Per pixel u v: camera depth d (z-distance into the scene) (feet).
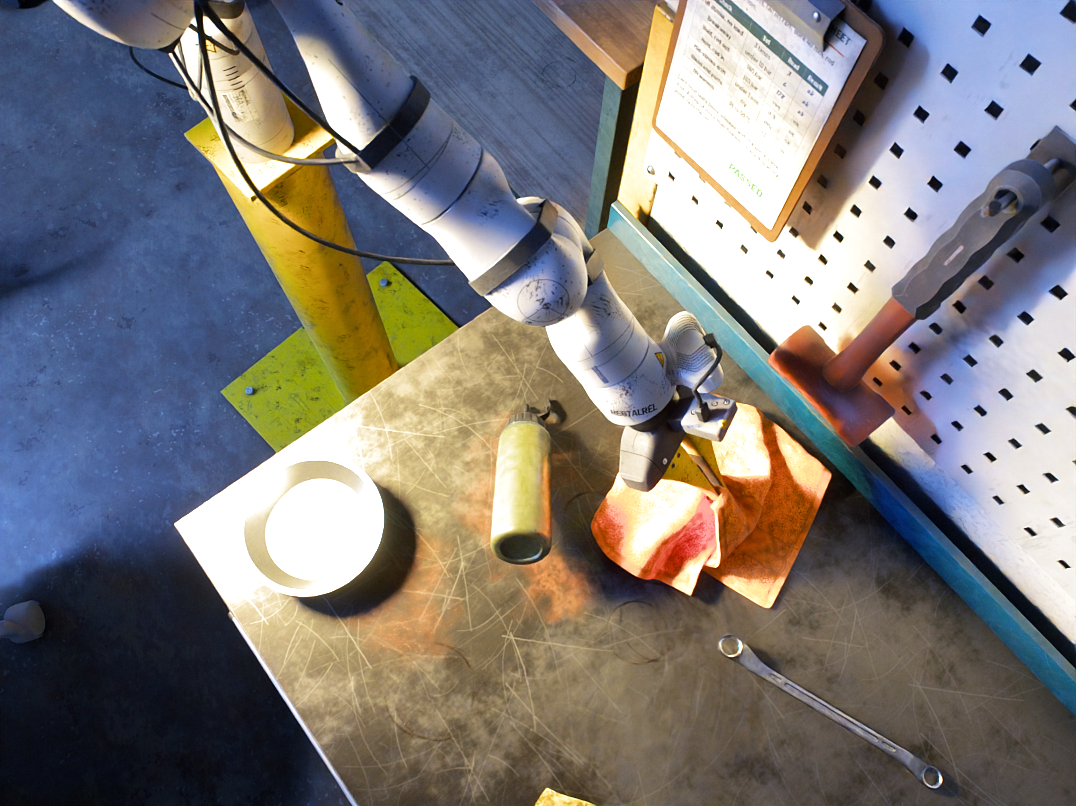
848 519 2.872
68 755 5.215
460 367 3.044
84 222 6.643
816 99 1.875
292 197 3.466
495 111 6.194
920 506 2.897
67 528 5.738
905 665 2.697
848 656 2.703
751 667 2.643
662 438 2.326
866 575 2.802
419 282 6.522
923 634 2.735
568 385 3.029
